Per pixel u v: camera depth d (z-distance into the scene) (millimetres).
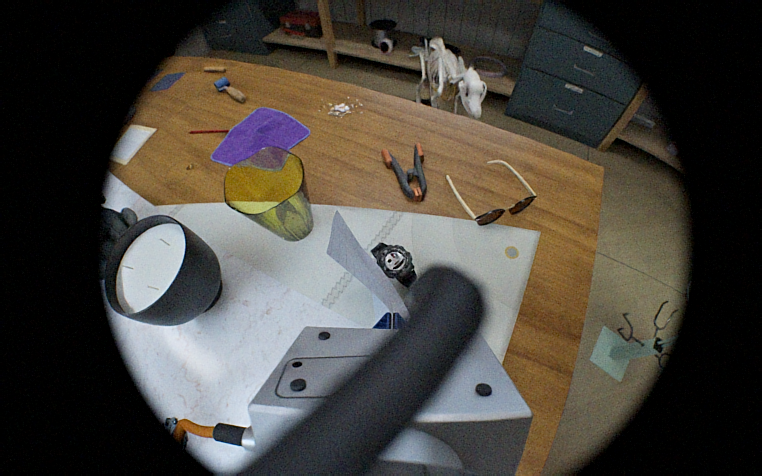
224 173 587
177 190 568
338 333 136
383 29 1849
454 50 1935
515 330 422
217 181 576
